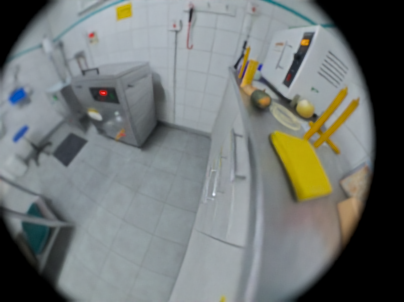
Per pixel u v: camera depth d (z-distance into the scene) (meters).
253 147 0.182
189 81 0.975
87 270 0.382
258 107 0.289
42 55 0.664
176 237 0.705
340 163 0.156
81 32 0.667
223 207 0.317
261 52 0.571
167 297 0.361
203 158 1.226
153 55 0.851
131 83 0.692
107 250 0.551
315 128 0.175
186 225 0.774
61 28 0.573
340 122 0.111
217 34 0.591
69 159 1.048
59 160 1.010
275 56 0.407
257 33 0.479
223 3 0.394
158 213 0.826
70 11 0.422
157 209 0.848
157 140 1.361
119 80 0.573
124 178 1.006
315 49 0.154
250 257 0.079
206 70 0.847
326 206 0.090
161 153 1.238
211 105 1.101
